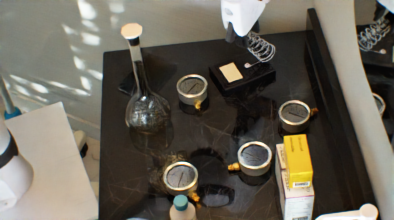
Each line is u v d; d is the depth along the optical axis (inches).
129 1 71.95
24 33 87.83
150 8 71.06
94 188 85.01
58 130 62.18
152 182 49.80
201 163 50.73
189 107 54.89
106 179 50.31
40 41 87.25
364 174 44.78
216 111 54.35
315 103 54.16
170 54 59.59
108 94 56.65
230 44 59.93
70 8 78.37
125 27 46.39
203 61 58.63
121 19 75.00
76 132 93.11
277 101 54.63
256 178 49.35
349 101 48.86
